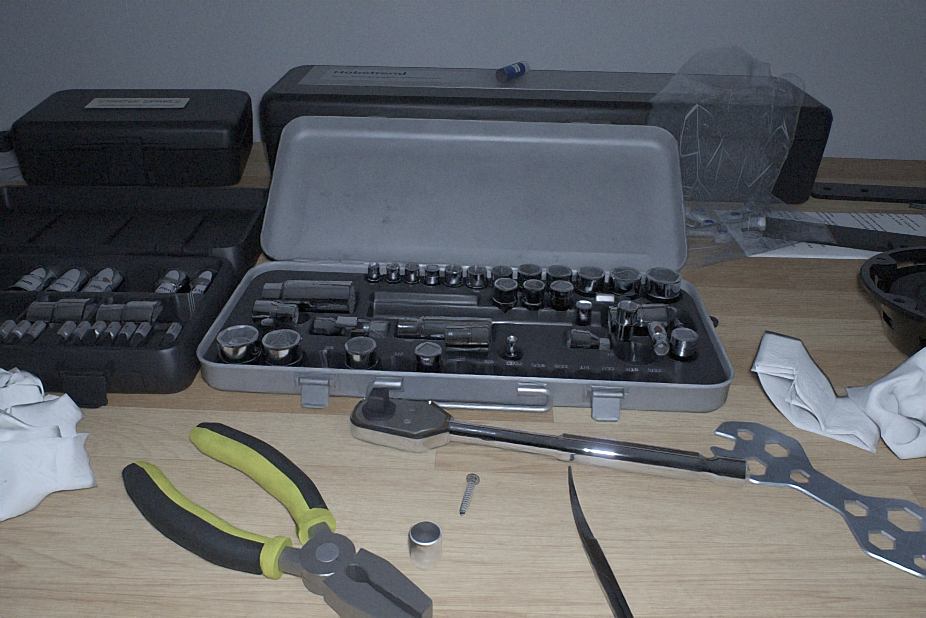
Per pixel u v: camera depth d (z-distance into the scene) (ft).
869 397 1.417
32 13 2.876
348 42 2.888
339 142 2.165
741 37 2.821
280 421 1.468
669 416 1.498
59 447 1.253
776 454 1.401
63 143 2.402
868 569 1.165
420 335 1.638
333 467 1.356
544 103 2.361
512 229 2.016
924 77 2.863
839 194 2.554
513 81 2.567
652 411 1.512
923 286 1.766
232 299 1.741
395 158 2.130
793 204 2.509
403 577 1.079
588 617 1.084
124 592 1.109
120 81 2.991
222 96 2.734
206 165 2.503
